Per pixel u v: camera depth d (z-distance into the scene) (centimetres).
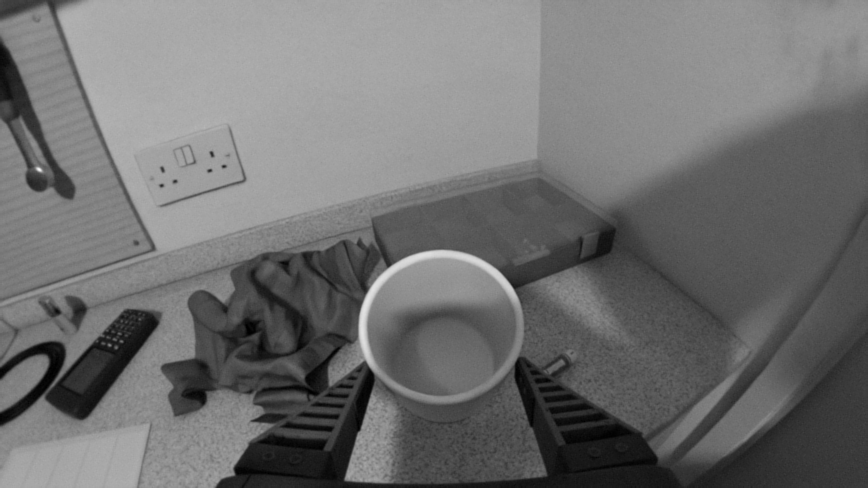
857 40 15.5
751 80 24.7
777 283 27.1
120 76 32.5
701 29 27.5
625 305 38.6
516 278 41.9
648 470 7.7
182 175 41.6
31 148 27.8
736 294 32.1
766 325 28.9
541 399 13.0
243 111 41.9
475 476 24.6
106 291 43.1
